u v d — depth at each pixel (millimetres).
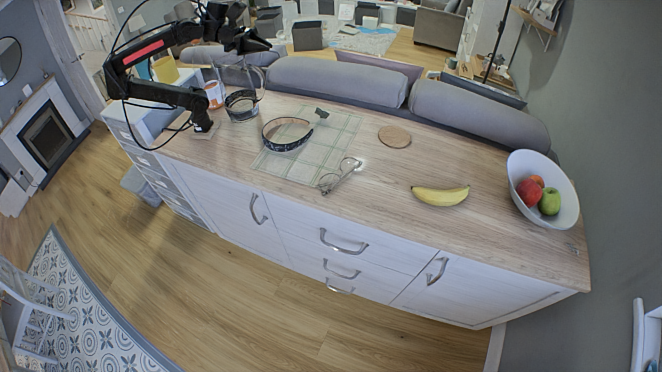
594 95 611
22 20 759
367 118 788
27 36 958
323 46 3021
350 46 2992
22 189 1562
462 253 514
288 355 1052
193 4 2829
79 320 1026
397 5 3356
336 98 897
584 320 463
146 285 1235
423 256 617
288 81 868
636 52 288
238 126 787
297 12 3838
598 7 436
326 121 779
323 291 1243
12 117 1119
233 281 1276
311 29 2689
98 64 2989
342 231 679
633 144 385
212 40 560
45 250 1308
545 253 487
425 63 2736
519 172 600
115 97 495
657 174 267
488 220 555
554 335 584
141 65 870
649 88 266
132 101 835
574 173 753
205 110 703
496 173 644
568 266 455
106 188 1705
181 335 1081
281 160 684
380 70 807
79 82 1852
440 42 2896
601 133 575
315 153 697
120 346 987
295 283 1271
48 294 1081
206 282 1268
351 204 597
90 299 1131
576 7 620
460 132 788
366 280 929
